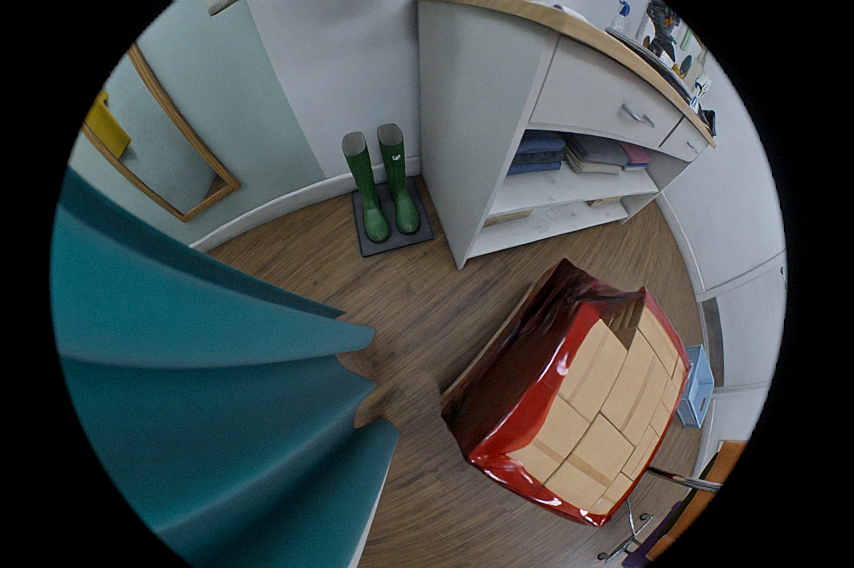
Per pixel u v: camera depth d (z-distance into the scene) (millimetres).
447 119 489
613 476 220
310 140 680
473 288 852
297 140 655
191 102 273
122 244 70
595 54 114
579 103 206
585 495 217
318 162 797
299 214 990
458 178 572
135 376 67
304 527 107
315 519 128
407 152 900
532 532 447
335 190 976
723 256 438
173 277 80
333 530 121
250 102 420
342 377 544
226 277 230
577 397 309
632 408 277
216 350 123
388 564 403
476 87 300
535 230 822
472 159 446
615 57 91
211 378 180
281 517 118
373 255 906
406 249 911
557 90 189
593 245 906
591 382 316
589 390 311
